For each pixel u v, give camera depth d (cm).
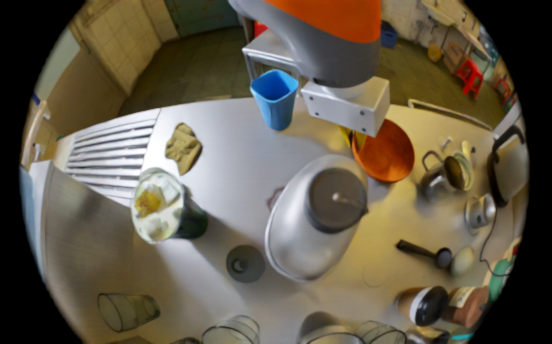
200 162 37.9
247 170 36.4
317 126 38.5
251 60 64.8
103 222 25.0
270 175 35.7
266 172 36.0
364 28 12.1
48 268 8.3
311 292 28.1
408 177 33.1
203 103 43.5
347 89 20.4
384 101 21.6
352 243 30.3
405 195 32.0
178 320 26.9
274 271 29.9
